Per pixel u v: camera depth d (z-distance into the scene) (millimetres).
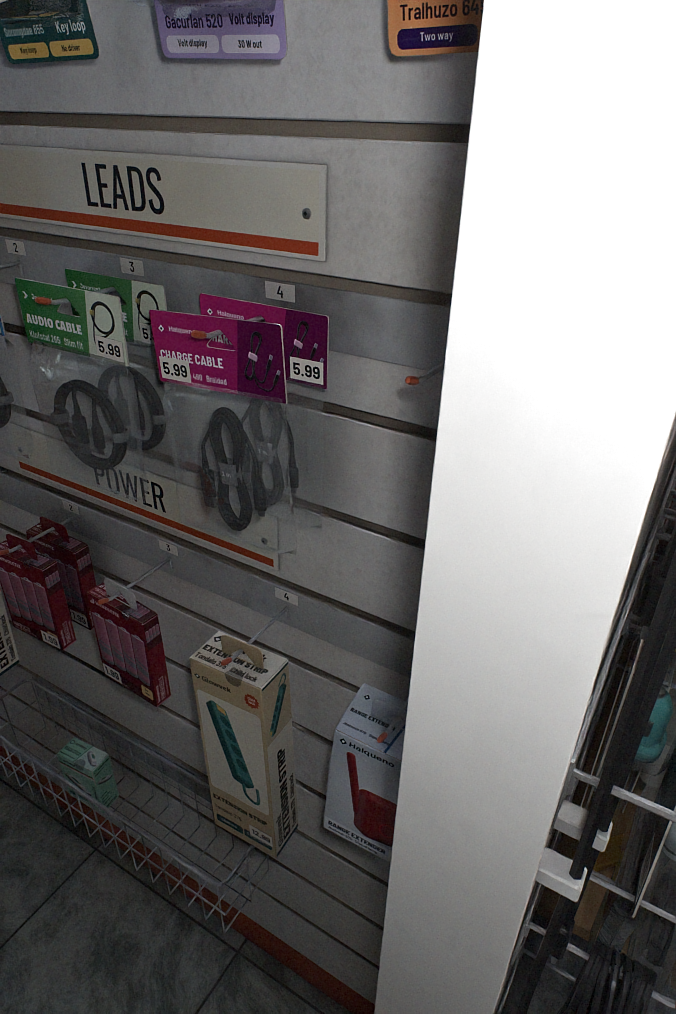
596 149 153
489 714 247
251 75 455
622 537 190
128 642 701
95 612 717
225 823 739
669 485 446
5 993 1031
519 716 239
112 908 1144
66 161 572
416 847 307
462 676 245
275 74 446
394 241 453
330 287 508
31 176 602
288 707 651
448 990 346
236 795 699
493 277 177
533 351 180
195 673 635
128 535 768
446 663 247
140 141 527
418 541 570
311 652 690
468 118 396
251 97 462
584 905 781
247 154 482
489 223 172
